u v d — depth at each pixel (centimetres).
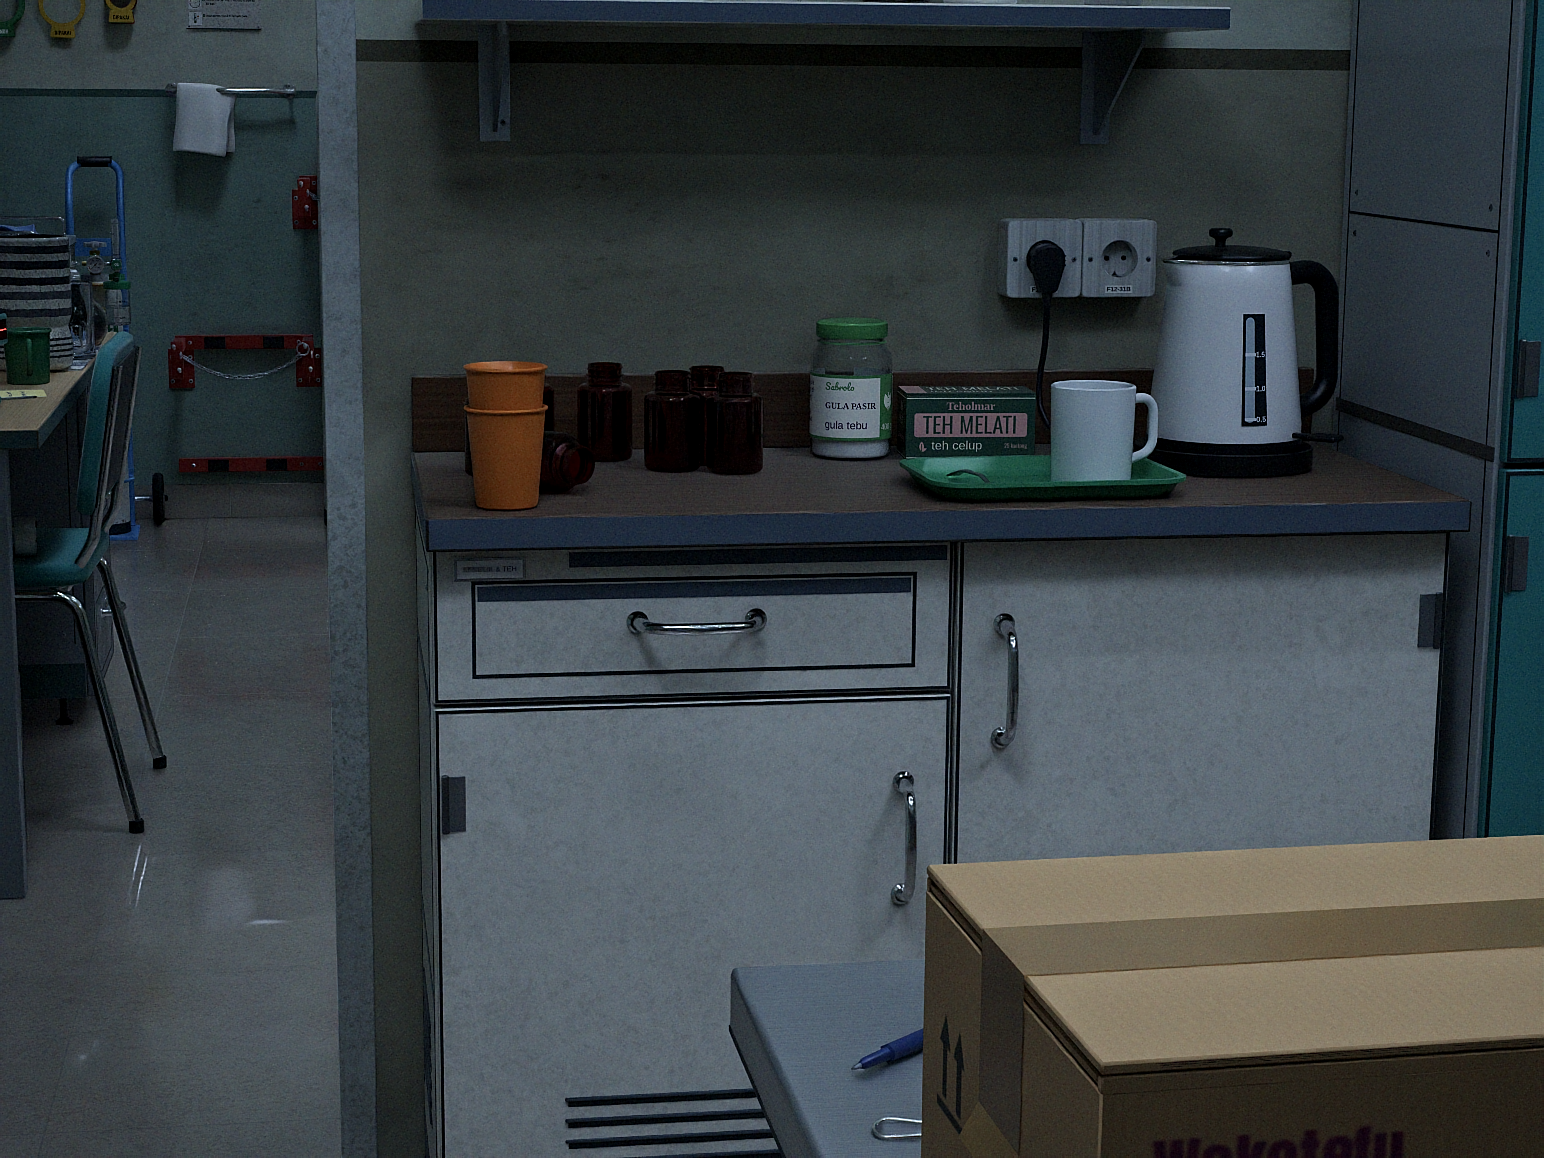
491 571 242.8
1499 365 253.6
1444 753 268.2
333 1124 334.1
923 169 284.8
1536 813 260.7
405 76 274.5
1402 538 256.4
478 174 277.5
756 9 259.1
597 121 278.5
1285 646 256.6
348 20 272.3
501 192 278.2
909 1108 115.5
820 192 283.5
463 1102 251.8
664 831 250.1
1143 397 259.7
